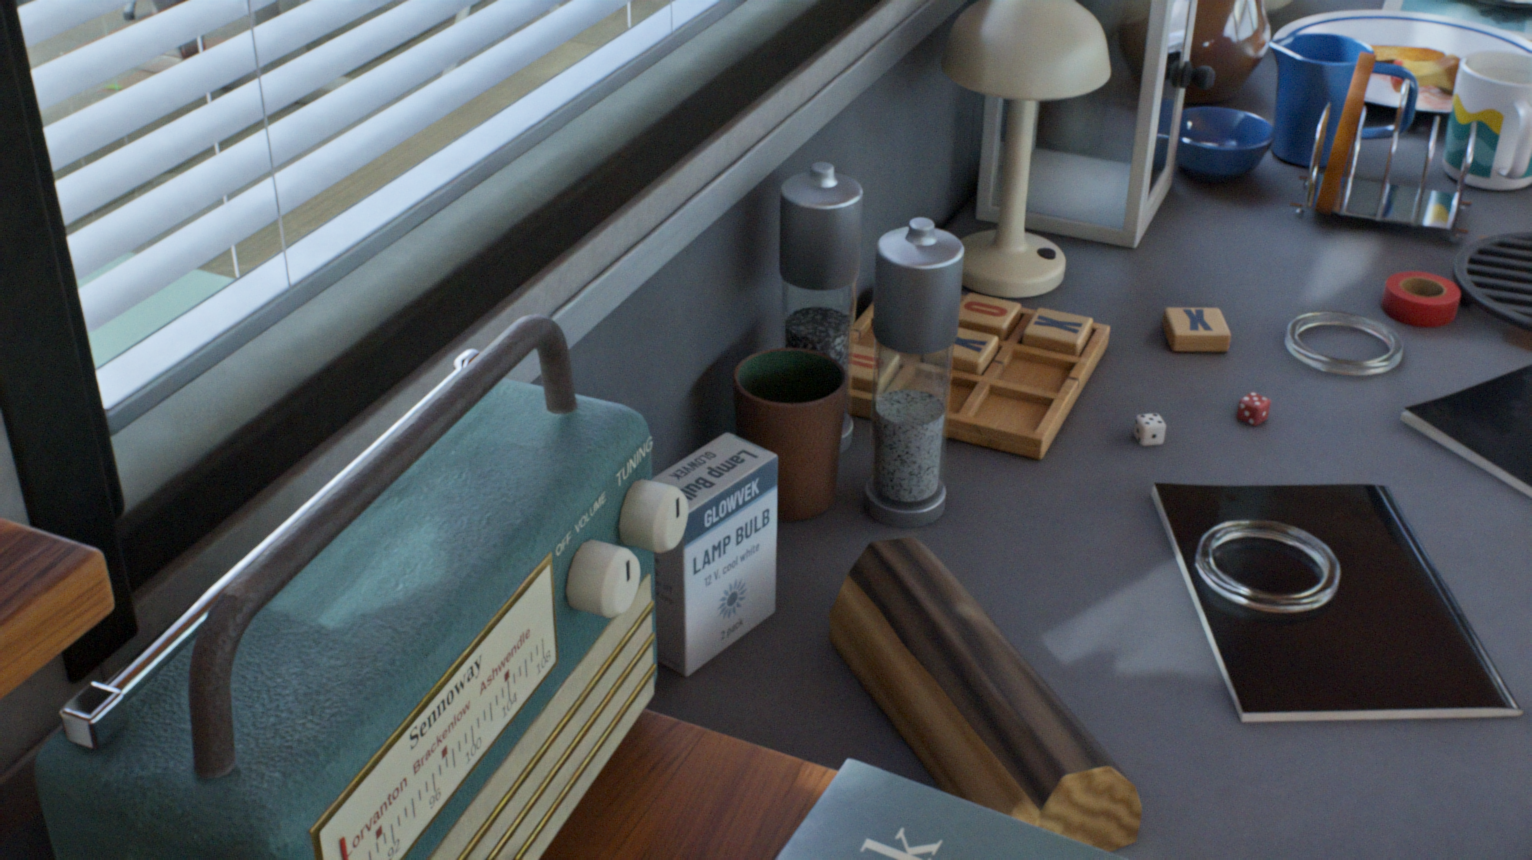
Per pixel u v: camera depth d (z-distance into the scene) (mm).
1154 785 897
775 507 972
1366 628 996
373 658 521
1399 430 1182
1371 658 974
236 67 669
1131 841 860
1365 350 1272
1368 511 1093
